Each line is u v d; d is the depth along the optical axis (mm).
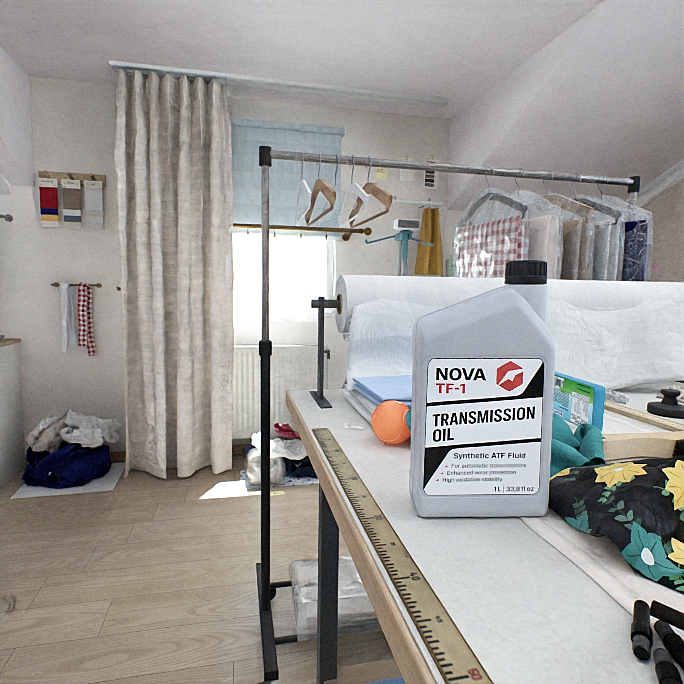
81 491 2563
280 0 1936
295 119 3031
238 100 2944
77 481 2628
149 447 2755
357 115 3115
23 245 2769
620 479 452
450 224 3339
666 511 427
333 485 563
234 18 2072
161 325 2629
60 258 2819
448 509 479
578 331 1026
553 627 331
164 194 2684
